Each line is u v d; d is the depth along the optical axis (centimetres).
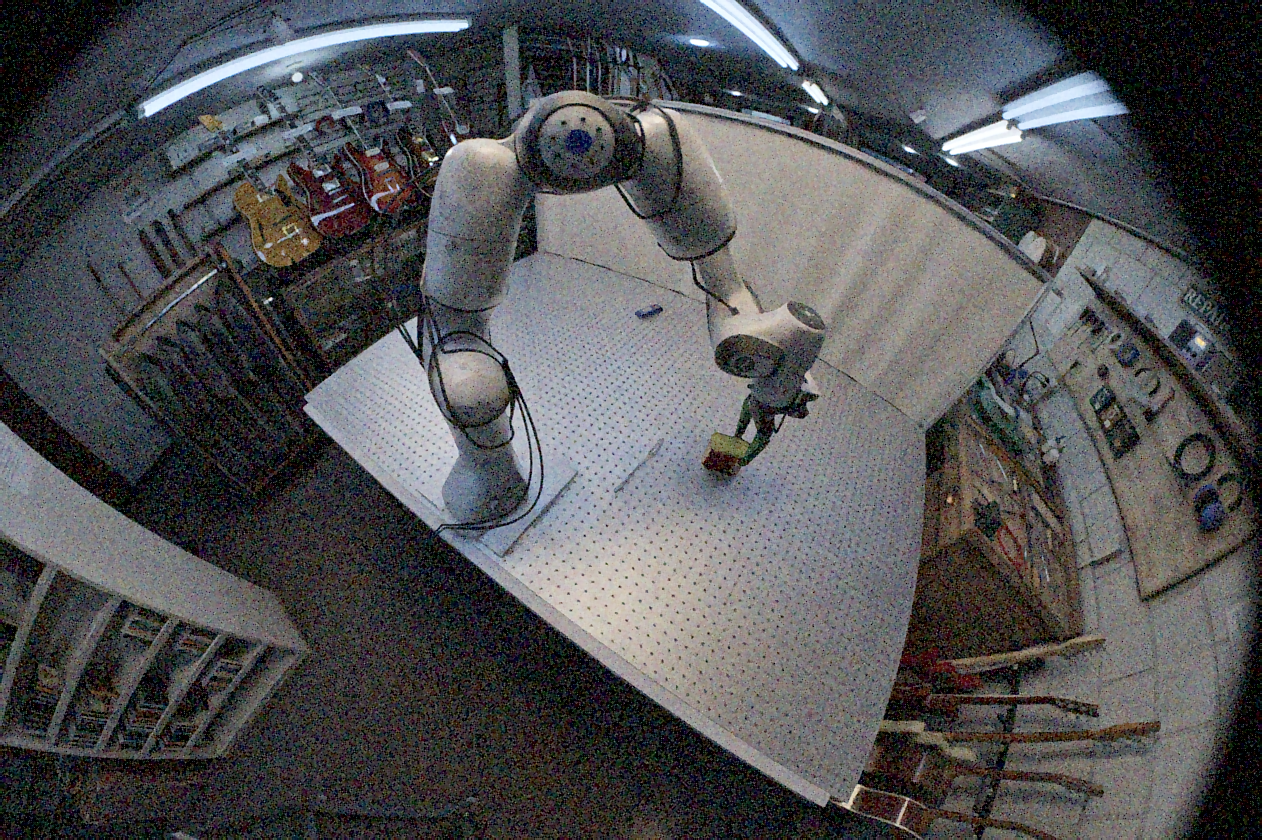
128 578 54.9
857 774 48.1
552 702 128.8
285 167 141.8
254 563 155.0
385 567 155.0
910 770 64.1
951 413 97.4
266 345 98.5
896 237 58.5
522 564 70.2
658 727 123.6
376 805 99.4
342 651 136.1
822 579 67.6
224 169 105.9
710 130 66.4
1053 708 40.6
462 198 26.4
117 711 50.7
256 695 116.6
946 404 78.6
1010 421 78.5
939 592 85.7
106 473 145.1
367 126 161.0
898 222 54.8
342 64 92.5
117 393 131.2
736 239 92.3
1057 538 59.5
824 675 58.1
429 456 83.5
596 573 69.2
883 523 73.9
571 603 66.4
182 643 73.8
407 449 84.7
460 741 121.1
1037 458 78.7
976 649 82.9
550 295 120.2
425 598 148.3
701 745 119.5
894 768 69.7
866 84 79.9
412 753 118.0
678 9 61.8
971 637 82.7
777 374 48.8
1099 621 34.4
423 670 133.8
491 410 43.6
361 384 98.2
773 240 85.3
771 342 43.8
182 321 82.0
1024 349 101.7
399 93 152.7
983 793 49.4
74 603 41.8
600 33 115.7
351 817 103.0
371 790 109.5
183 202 98.2
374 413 91.5
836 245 73.3
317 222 109.3
